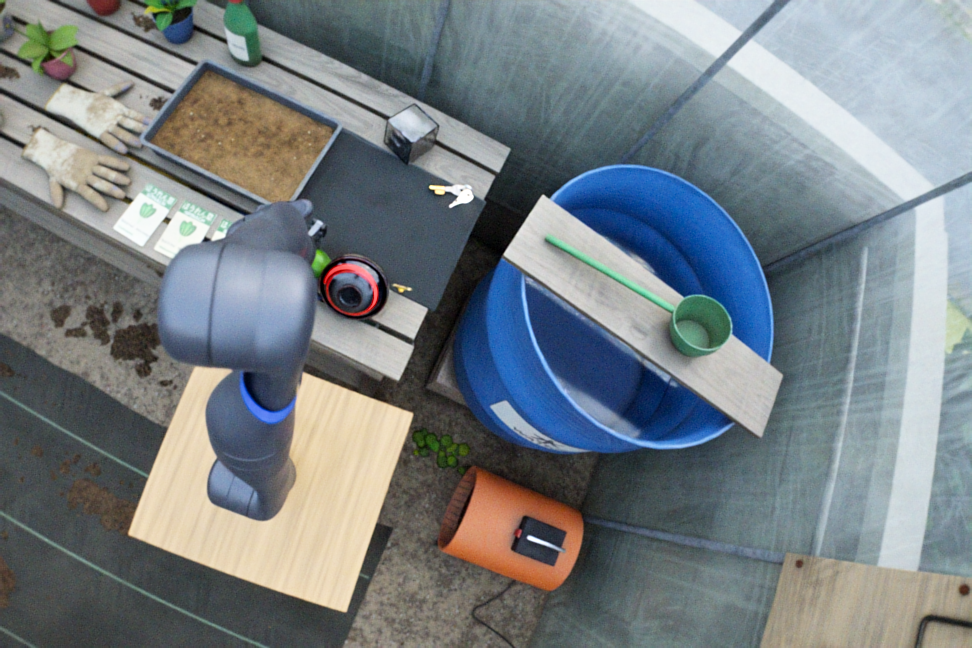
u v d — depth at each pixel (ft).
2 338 4.464
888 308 3.346
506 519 4.552
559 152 4.569
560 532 4.514
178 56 3.363
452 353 5.189
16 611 3.949
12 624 3.904
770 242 4.493
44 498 4.292
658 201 3.877
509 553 4.528
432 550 5.321
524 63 3.781
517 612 5.413
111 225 2.956
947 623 1.789
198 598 4.544
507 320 3.385
